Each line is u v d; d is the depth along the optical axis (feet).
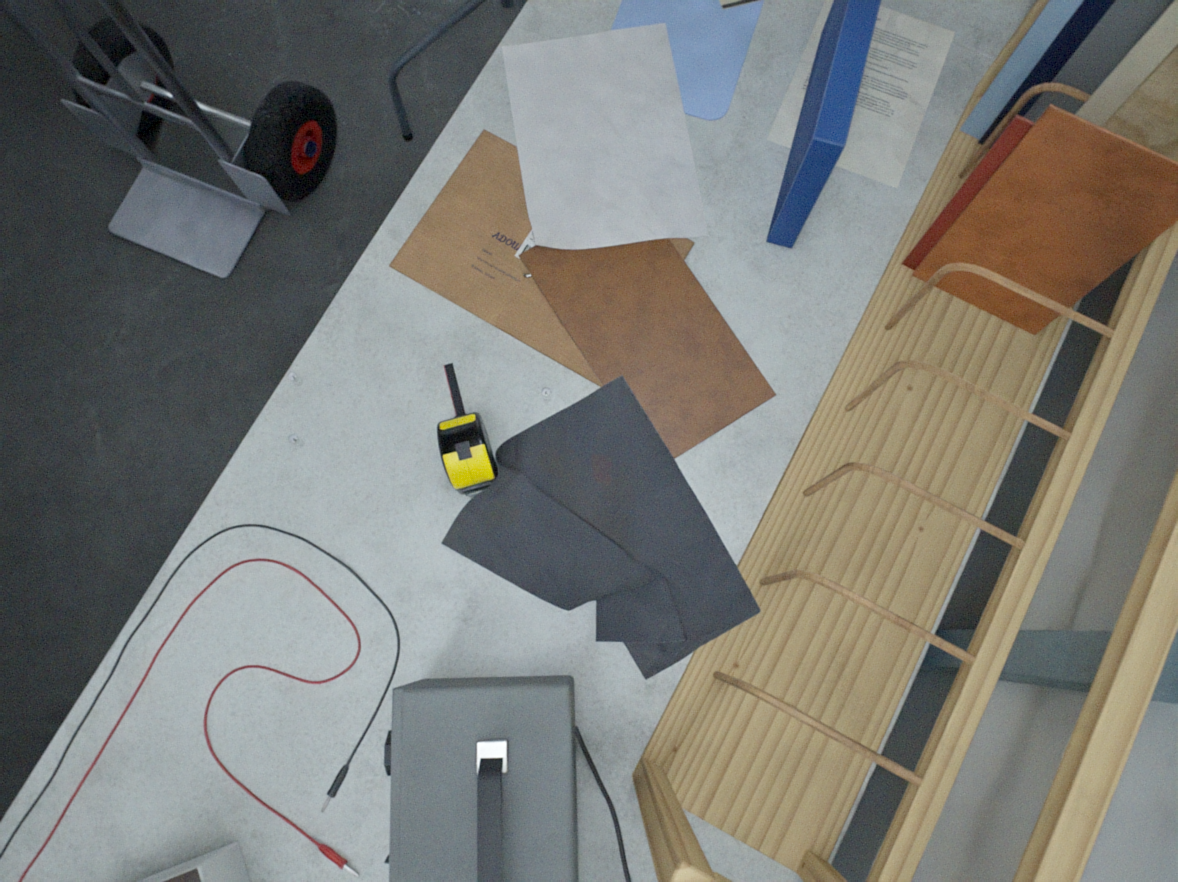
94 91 5.657
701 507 3.017
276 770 2.838
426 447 3.077
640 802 2.349
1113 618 2.155
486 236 3.244
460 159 3.330
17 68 6.841
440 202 3.276
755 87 3.390
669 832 1.783
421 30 6.880
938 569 2.914
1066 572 2.506
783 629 2.875
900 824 2.181
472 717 2.413
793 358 3.140
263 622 2.946
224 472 3.063
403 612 2.949
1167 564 1.670
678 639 2.873
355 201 6.549
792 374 3.126
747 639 2.869
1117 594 2.192
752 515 3.013
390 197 6.554
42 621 5.869
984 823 2.244
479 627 2.936
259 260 6.449
